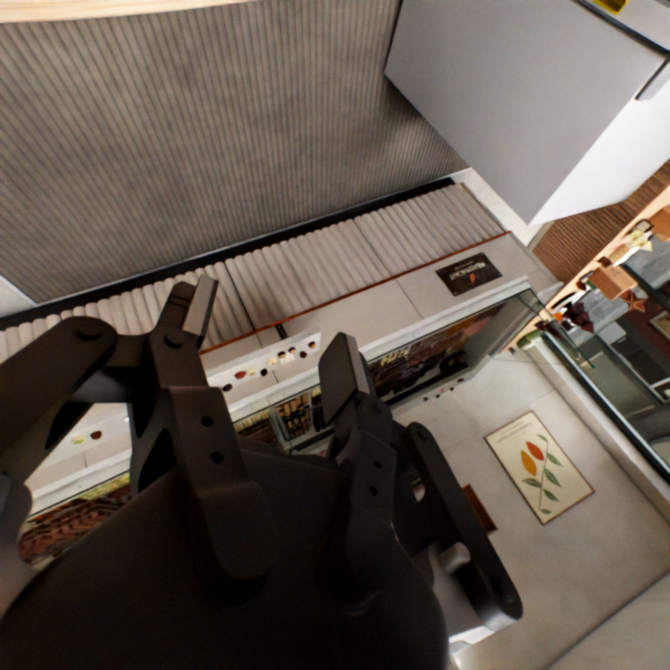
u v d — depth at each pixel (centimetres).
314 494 9.1
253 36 115.3
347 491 9.2
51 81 103.5
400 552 9.3
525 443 425.6
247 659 6.2
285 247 175.1
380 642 7.5
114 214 139.7
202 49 112.1
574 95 89.7
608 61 83.0
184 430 7.8
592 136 88.6
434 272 173.3
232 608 6.5
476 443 422.8
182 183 141.8
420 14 121.4
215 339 149.8
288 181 163.6
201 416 8.3
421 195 198.2
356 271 172.5
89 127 114.9
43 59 99.8
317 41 124.6
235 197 157.6
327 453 13.3
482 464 412.1
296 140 149.4
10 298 149.1
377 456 10.5
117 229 145.0
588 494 403.3
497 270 175.7
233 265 168.2
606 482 411.9
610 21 83.2
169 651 5.8
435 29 117.9
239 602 6.6
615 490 408.6
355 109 150.8
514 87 101.2
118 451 127.4
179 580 6.4
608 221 282.3
